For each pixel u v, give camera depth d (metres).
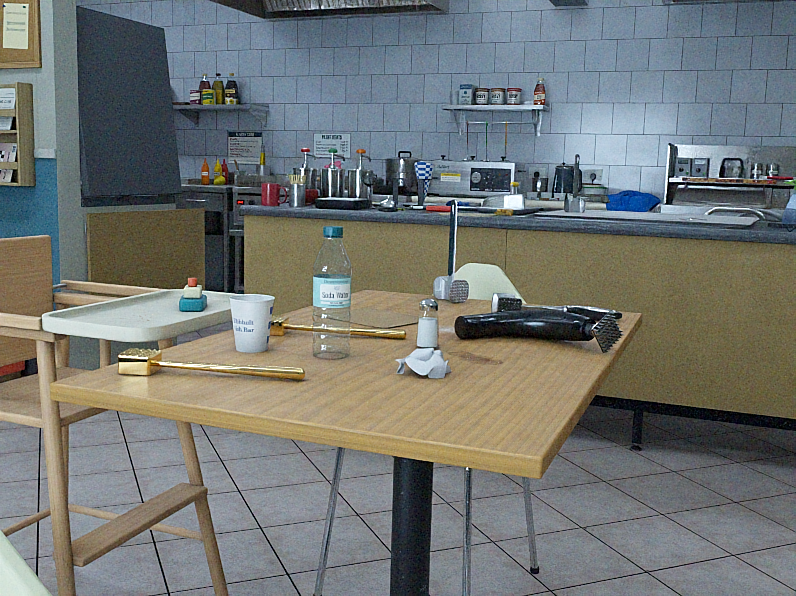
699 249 3.034
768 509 2.714
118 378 1.214
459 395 1.177
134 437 3.251
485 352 1.464
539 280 3.267
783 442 3.419
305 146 6.392
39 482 2.769
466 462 0.960
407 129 6.072
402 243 3.458
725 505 2.739
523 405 1.135
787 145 5.171
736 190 4.997
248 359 1.359
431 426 1.030
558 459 3.142
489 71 5.796
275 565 2.240
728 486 2.910
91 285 1.972
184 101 6.737
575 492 2.818
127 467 2.928
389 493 2.764
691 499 2.783
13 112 3.824
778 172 5.194
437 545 2.388
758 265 2.968
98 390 1.150
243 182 6.021
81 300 1.932
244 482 2.823
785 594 2.155
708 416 3.143
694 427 3.594
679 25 5.309
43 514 2.074
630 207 4.912
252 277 3.745
